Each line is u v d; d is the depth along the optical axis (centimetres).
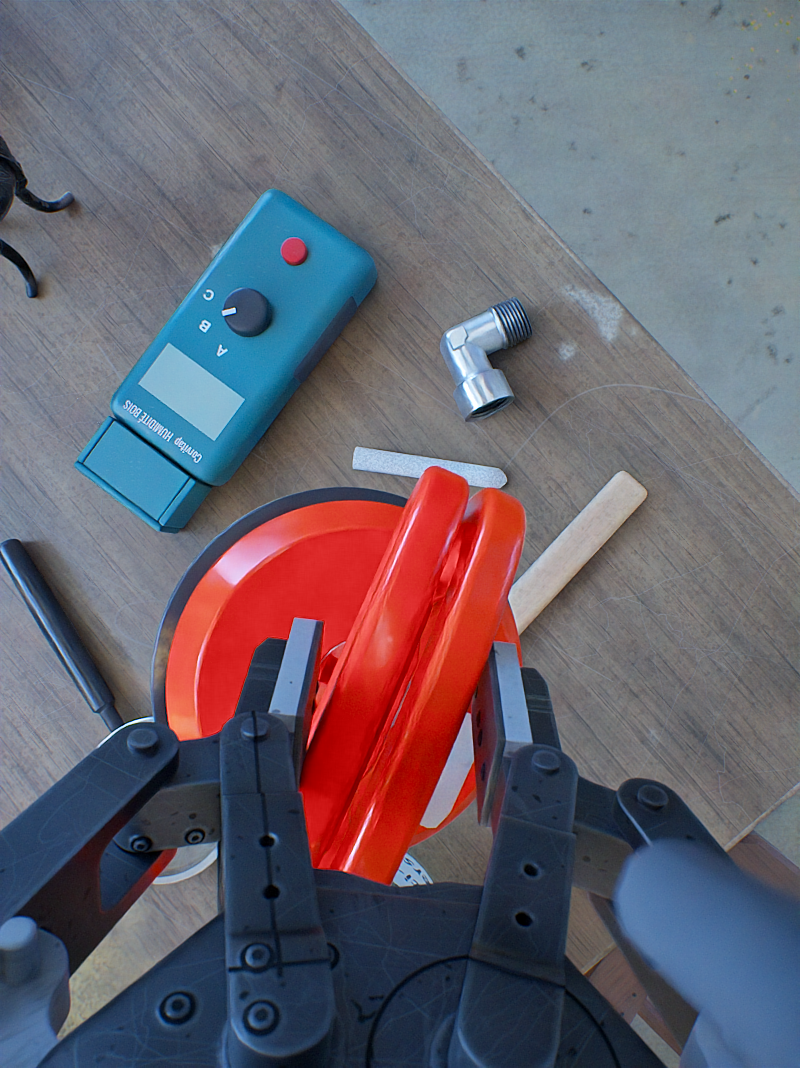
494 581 18.5
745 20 116.9
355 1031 10.5
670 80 117.3
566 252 41.9
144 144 43.8
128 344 43.4
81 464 40.4
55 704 42.8
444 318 42.2
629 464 41.2
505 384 39.7
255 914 11.2
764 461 40.8
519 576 41.3
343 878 12.7
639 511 41.1
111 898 14.0
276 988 10.0
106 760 14.0
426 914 12.2
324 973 10.3
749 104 116.4
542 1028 10.0
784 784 40.0
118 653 42.7
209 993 10.7
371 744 17.5
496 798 16.3
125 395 40.1
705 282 115.7
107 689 41.8
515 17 119.4
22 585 41.8
